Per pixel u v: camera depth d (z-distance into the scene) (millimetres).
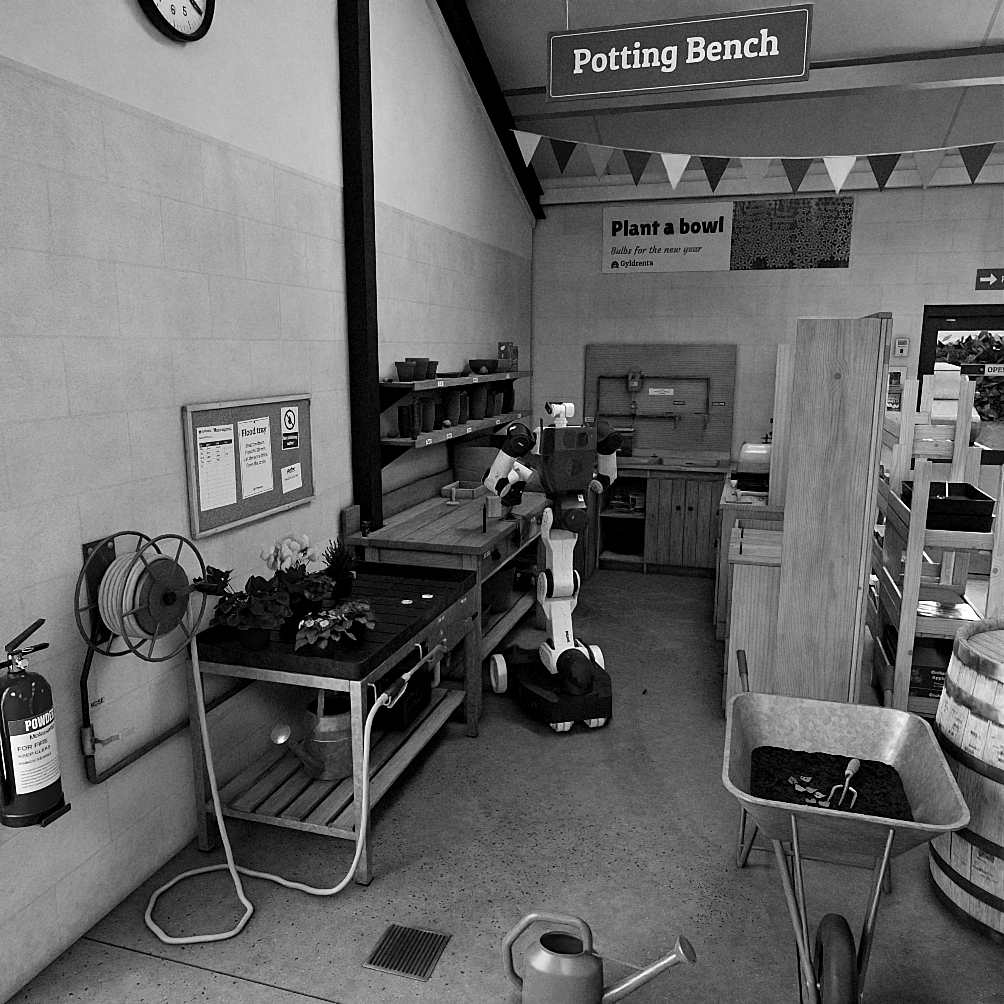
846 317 6291
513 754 3629
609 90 3227
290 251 3387
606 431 3902
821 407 2975
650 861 2876
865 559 3027
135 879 2716
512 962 2249
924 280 6093
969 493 3953
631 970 2372
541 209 6676
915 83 5036
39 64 2180
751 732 2761
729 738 2481
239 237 3053
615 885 2747
